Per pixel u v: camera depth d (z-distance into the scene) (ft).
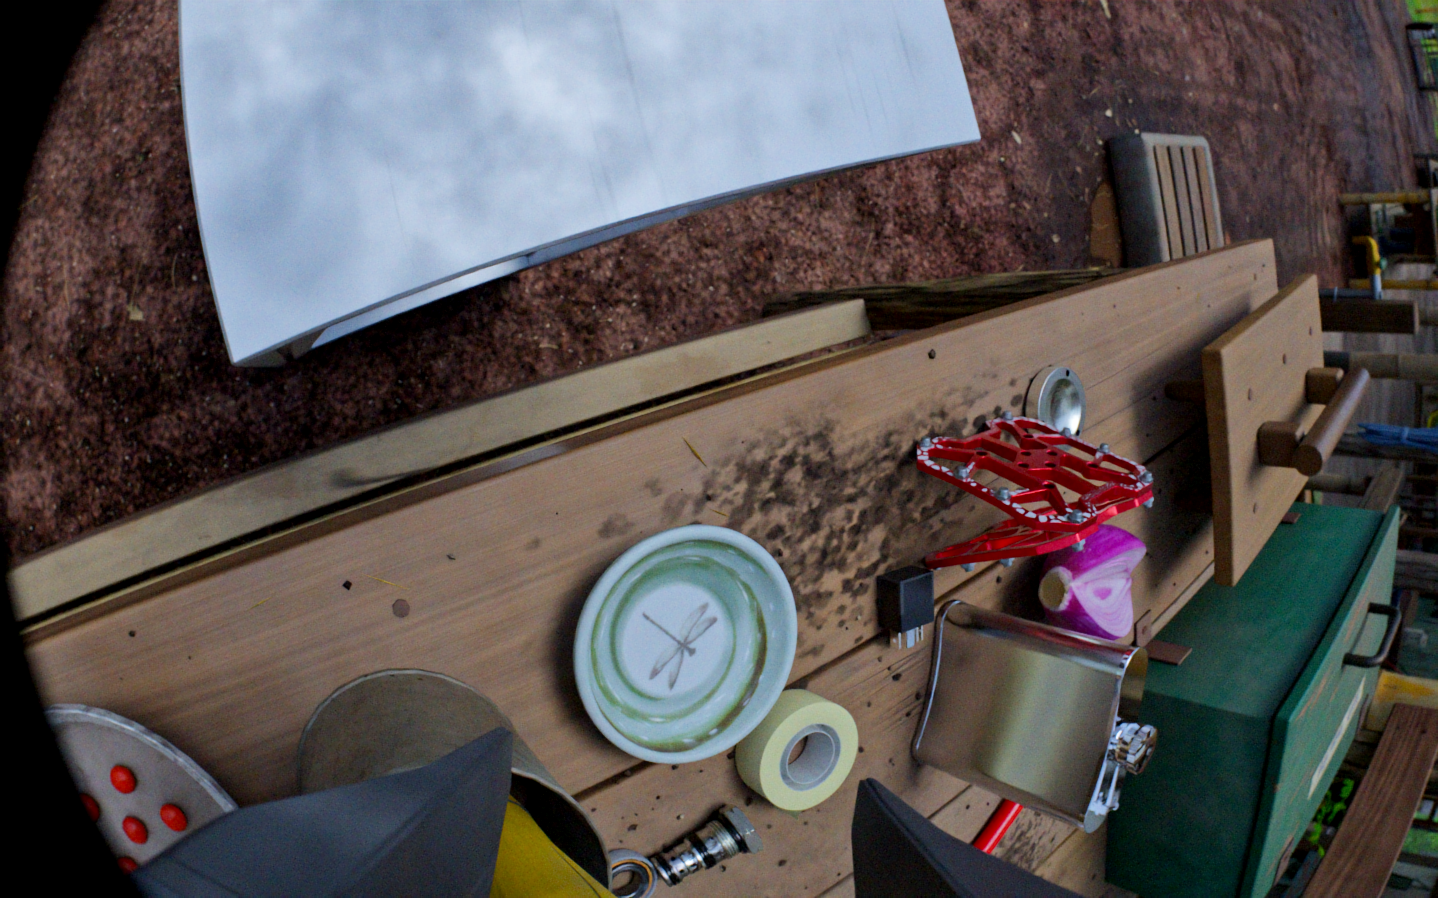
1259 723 1.452
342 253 0.695
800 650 1.134
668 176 0.955
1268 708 1.474
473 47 0.762
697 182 0.983
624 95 0.902
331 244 0.685
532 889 0.476
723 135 1.002
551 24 0.823
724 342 3.077
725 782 1.055
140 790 0.487
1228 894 1.589
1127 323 1.690
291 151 0.636
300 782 0.626
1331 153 11.993
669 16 0.928
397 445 2.256
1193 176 6.671
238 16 0.554
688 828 1.014
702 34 0.964
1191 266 1.916
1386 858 1.599
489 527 0.825
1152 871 1.782
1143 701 1.692
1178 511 1.932
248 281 0.622
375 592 0.733
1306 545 2.148
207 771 0.567
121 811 0.459
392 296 0.740
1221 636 1.812
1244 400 1.640
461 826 0.288
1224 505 1.650
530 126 0.826
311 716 0.668
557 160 0.854
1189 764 1.622
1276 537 2.256
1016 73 5.447
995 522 1.412
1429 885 8.235
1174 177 6.404
